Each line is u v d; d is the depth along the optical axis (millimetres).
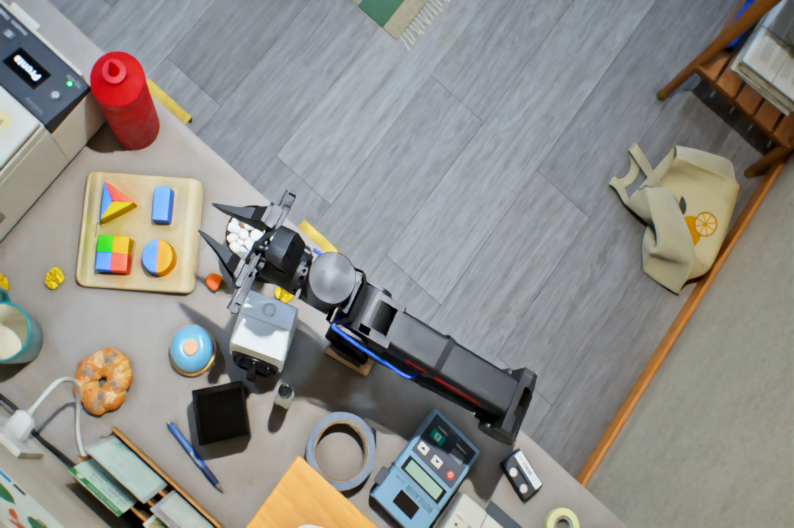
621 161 2432
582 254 2364
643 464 1926
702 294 2315
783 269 1930
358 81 2367
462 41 2433
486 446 1444
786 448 1417
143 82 1288
